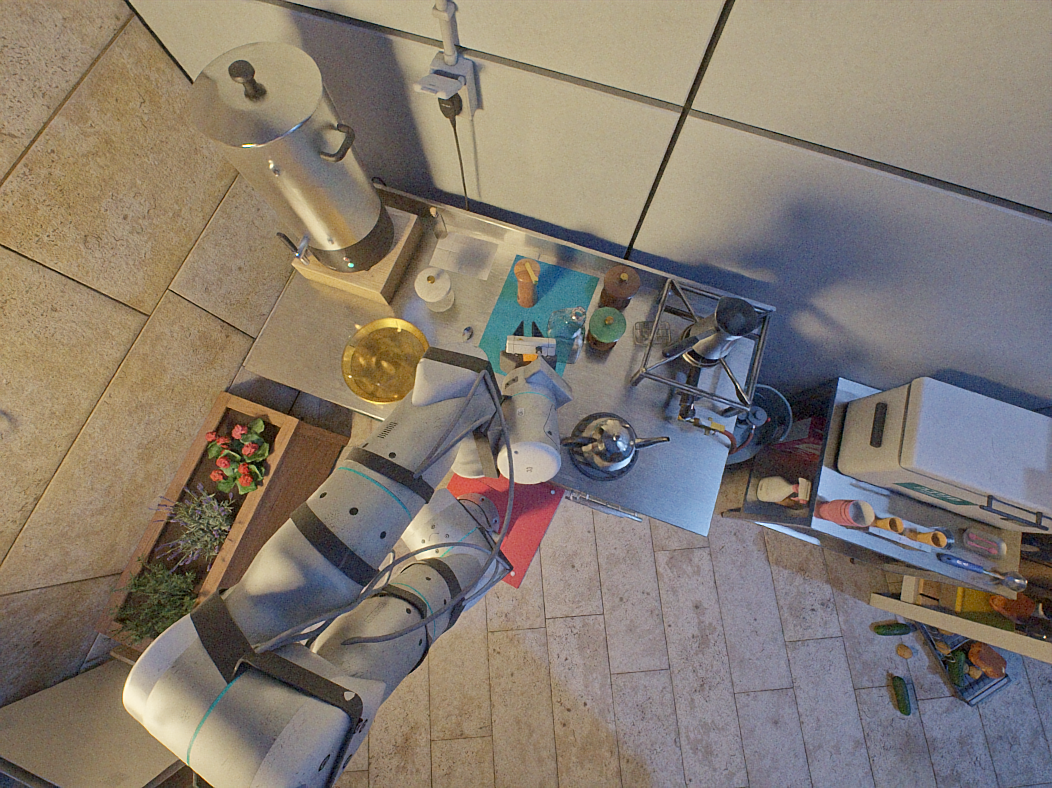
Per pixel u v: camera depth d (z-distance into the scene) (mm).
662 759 1578
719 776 1563
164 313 1190
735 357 1044
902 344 1060
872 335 1069
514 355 740
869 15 499
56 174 861
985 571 1150
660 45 612
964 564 1153
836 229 806
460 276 1102
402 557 443
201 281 1268
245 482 1303
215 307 1347
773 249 913
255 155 658
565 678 1646
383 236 979
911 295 895
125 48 898
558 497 1801
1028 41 469
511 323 1063
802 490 1391
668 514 955
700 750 1584
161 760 1096
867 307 979
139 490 1300
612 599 1714
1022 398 1091
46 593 1126
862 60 543
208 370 1403
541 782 1563
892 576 1728
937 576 1364
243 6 789
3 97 751
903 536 1119
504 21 656
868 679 1638
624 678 1645
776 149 699
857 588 1718
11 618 1059
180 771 1247
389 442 426
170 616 1275
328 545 348
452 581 560
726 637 1678
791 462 1673
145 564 1249
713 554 1754
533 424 573
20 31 742
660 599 1716
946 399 1017
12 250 839
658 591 1721
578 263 1097
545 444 553
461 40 709
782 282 1002
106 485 1192
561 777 1566
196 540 1327
